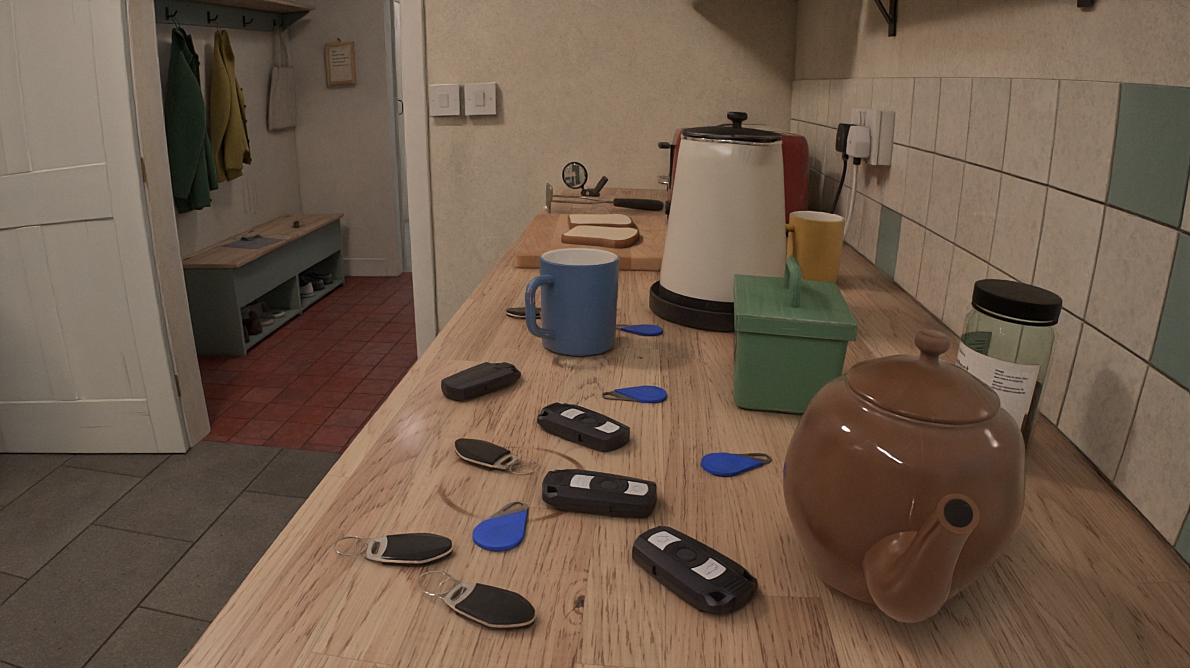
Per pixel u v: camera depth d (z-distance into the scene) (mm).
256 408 2833
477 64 1863
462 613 379
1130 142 435
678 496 490
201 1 3231
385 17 4132
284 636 365
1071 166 524
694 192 792
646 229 1255
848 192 1255
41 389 2364
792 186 1276
